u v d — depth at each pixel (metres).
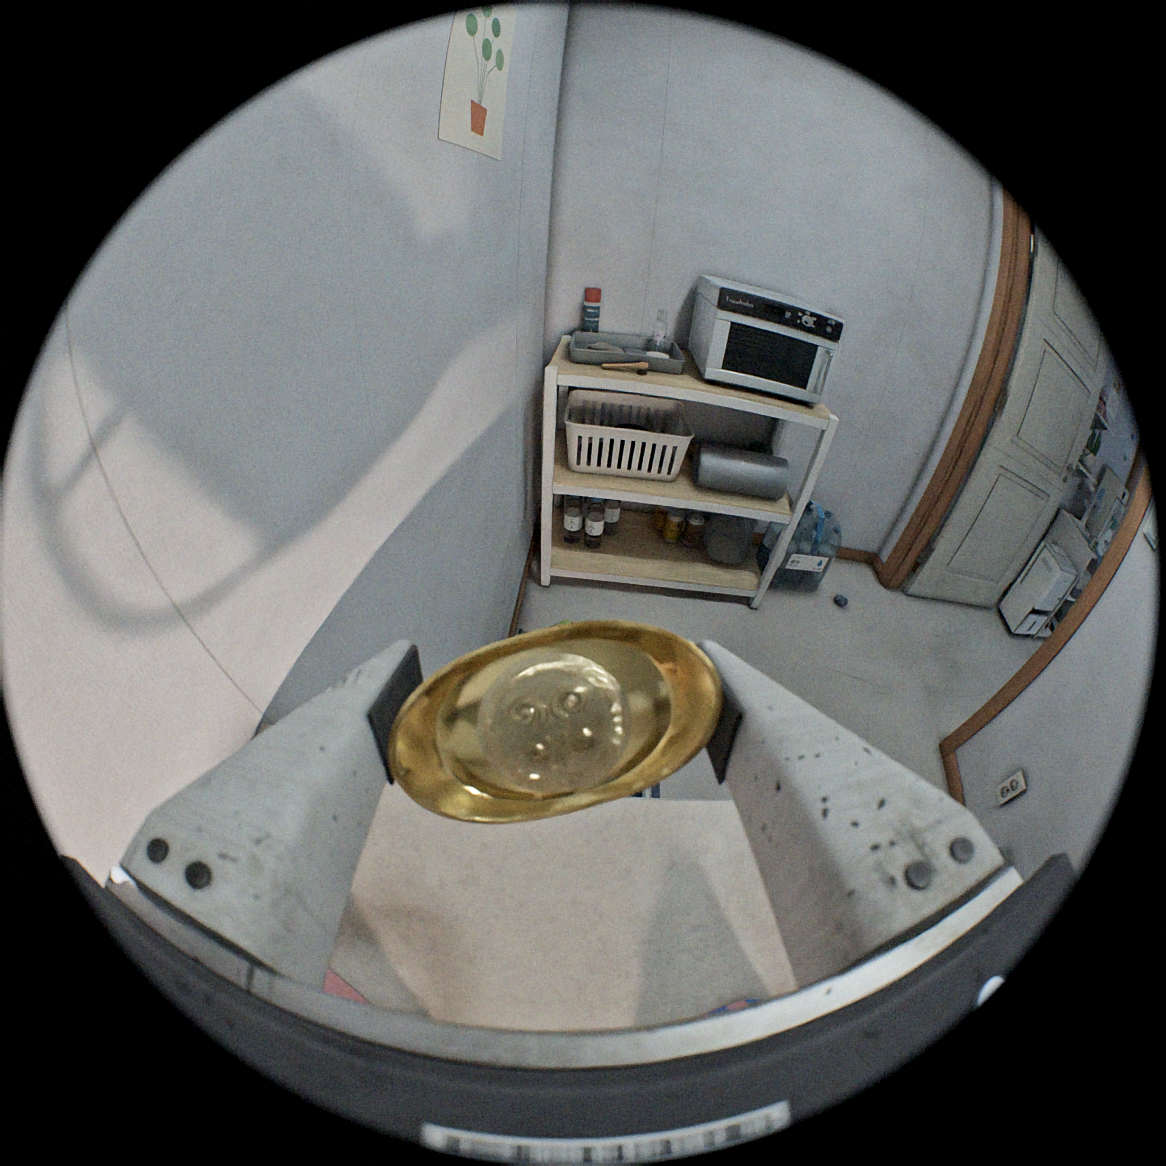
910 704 1.264
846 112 0.459
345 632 0.367
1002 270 0.591
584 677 0.083
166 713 0.148
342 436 0.318
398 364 0.389
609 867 0.202
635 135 0.742
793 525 1.269
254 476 0.218
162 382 0.121
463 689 0.084
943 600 1.669
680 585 1.509
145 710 0.132
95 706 0.095
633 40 0.419
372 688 0.073
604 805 0.227
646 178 0.856
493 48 0.222
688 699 0.081
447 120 0.264
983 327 0.840
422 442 0.497
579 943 0.170
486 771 0.080
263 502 0.232
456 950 0.161
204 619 0.185
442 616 0.667
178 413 0.140
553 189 0.908
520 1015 0.136
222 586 0.200
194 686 0.174
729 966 0.156
